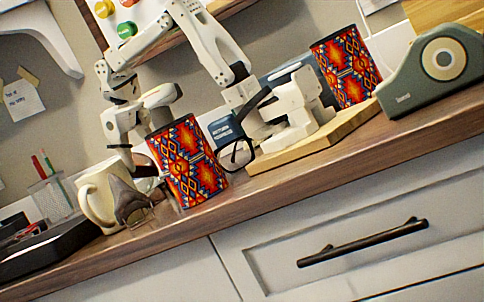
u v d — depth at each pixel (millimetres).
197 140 1542
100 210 1685
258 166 1519
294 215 1414
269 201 1391
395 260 1359
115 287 1634
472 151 1251
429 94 1350
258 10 1934
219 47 1579
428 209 1318
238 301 1517
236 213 1426
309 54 1751
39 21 2154
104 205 1680
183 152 1532
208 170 1542
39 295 1686
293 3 1893
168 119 1943
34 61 2259
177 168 1536
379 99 1367
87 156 2277
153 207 1620
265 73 1974
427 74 1344
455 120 1216
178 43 1956
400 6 1791
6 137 2383
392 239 1360
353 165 1306
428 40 1334
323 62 1661
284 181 1368
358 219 1375
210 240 1507
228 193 1496
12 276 1761
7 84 2323
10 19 2101
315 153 1447
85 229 1738
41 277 1669
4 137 2386
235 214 1427
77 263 1616
